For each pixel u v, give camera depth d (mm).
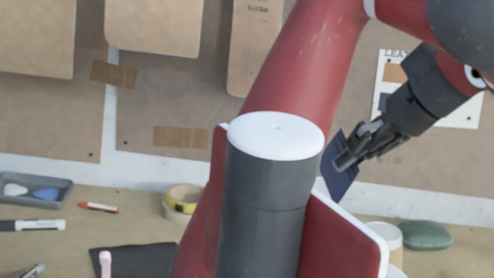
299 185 860
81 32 2007
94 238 1935
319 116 1102
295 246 889
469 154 2078
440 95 1452
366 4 1065
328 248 864
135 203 2072
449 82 1442
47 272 1816
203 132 2082
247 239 878
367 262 827
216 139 996
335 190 1584
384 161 2093
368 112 2051
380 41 1988
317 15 1073
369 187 2125
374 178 2110
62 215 2001
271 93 1094
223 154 986
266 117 891
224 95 2048
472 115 2039
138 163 2126
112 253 1888
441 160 2086
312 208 878
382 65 2004
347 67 1119
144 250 1908
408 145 2076
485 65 1025
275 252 881
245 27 1933
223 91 2045
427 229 2022
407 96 1481
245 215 871
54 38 1958
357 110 2050
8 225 1917
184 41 1949
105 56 2026
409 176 2104
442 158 2084
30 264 1833
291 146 846
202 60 2020
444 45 1025
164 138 2092
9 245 1884
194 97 2053
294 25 1084
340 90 1120
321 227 869
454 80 1437
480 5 982
